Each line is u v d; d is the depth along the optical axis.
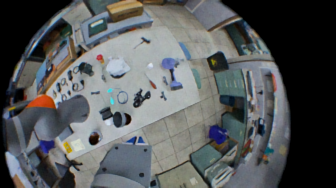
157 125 1.513
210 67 1.213
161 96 0.625
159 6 0.631
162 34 0.467
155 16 0.796
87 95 0.572
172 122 1.526
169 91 0.637
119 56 0.468
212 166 1.211
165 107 0.673
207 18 0.524
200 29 0.902
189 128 1.604
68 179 0.993
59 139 0.643
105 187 0.060
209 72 1.284
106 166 0.104
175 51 0.531
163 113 0.686
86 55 0.458
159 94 0.637
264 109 0.570
